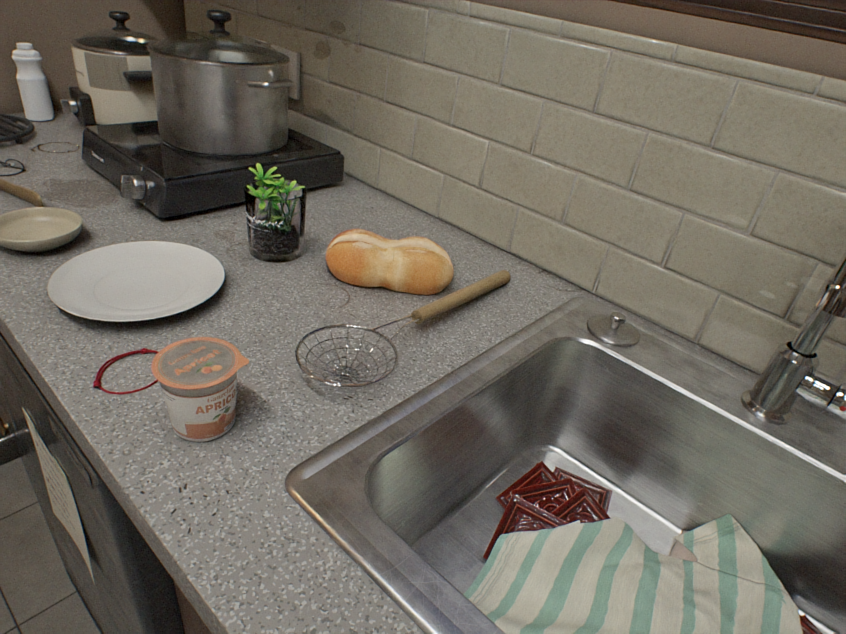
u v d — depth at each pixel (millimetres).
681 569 584
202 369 440
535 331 679
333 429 497
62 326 564
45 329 557
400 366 588
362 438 489
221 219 826
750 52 576
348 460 466
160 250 694
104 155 863
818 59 540
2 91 1083
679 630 504
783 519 583
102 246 711
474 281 772
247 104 840
